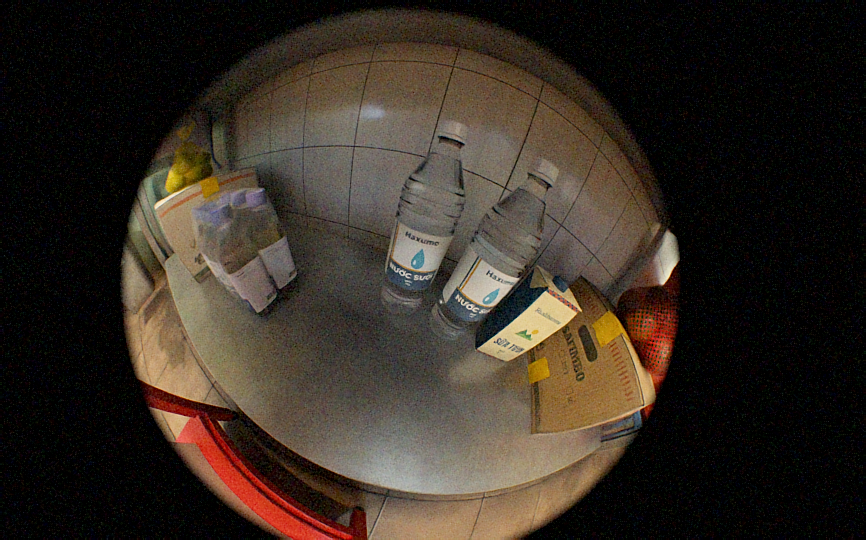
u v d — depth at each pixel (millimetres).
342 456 116
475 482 97
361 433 146
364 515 94
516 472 96
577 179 166
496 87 116
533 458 108
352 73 144
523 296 189
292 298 268
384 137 268
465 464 122
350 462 112
